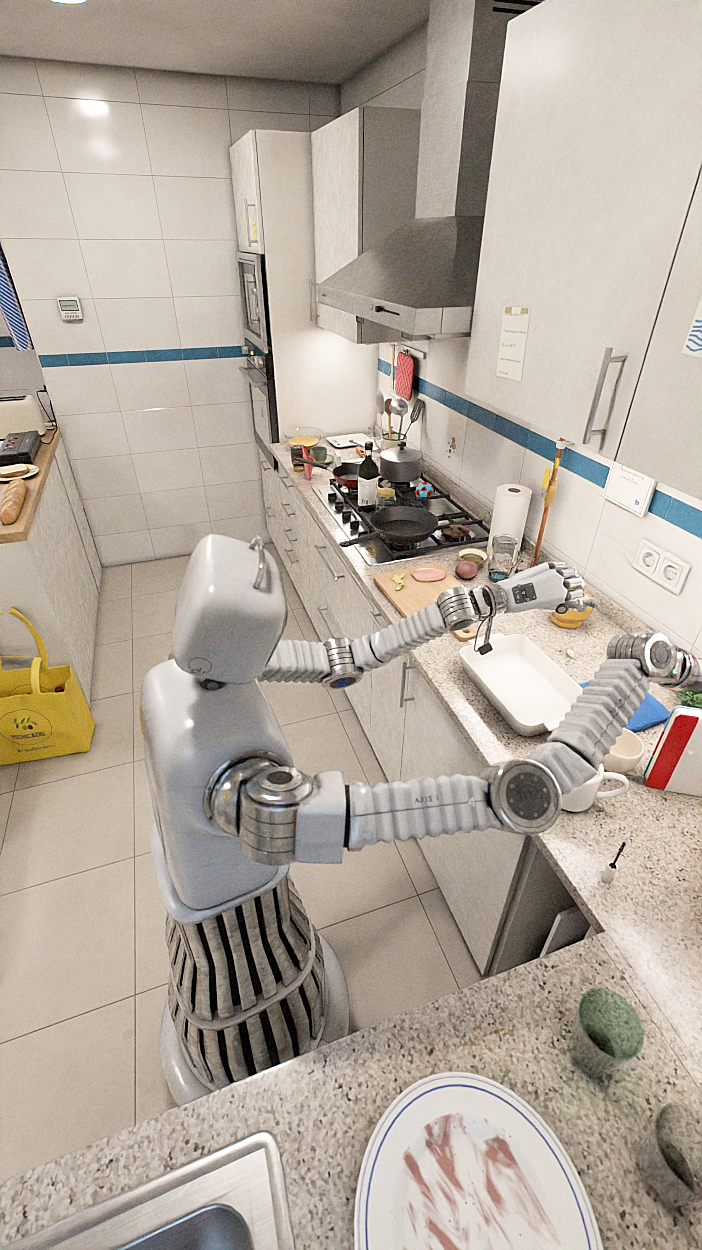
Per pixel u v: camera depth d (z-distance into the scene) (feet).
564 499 5.510
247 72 8.174
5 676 7.334
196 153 8.711
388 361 8.970
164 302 9.635
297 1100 2.289
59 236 8.728
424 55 6.450
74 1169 2.131
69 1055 4.825
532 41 3.454
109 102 8.110
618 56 2.915
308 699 8.486
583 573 5.447
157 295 9.548
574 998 2.591
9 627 7.176
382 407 7.782
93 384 9.969
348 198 6.625
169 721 2.321
